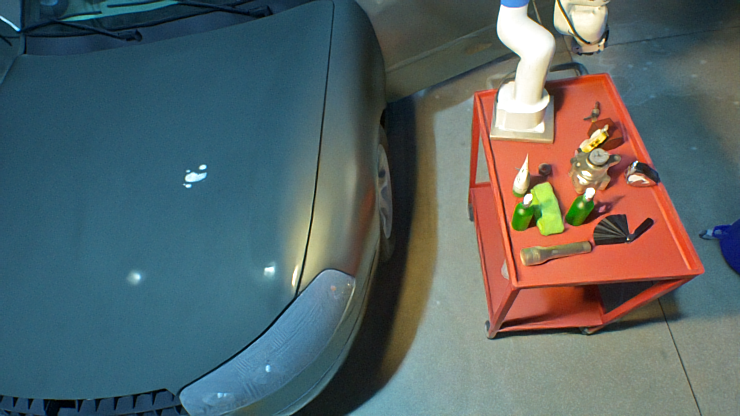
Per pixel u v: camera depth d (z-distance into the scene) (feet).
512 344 4.975
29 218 3.950
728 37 6.823
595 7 2.814
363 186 3.810
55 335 3.422
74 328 3.402
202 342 3.187
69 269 3.603
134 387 3.169
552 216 2.898
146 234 3.569
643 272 2.681
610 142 3.131
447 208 6.219
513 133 3.468
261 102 3.959
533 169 3.297
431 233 6.048
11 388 3.392
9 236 3.938
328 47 4.180
